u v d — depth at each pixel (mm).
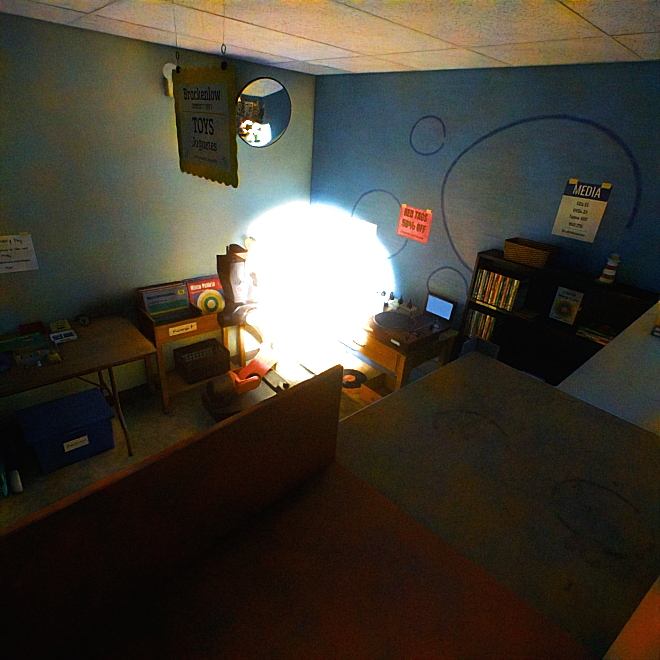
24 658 138
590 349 2230
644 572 299
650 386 584
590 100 1961
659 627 114
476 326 2525
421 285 2987
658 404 543
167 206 2864
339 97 3126
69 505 130
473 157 2460
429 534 207
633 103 1846
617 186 1966
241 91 2704
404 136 2782
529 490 361
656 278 1941
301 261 2669
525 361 2356
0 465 2290
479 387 507
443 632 167
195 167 1473
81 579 143
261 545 194
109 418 2611
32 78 2154
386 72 2763
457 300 2790
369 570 188
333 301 2980
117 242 2733
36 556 128
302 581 181
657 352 690
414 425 430
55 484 2443
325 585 180
